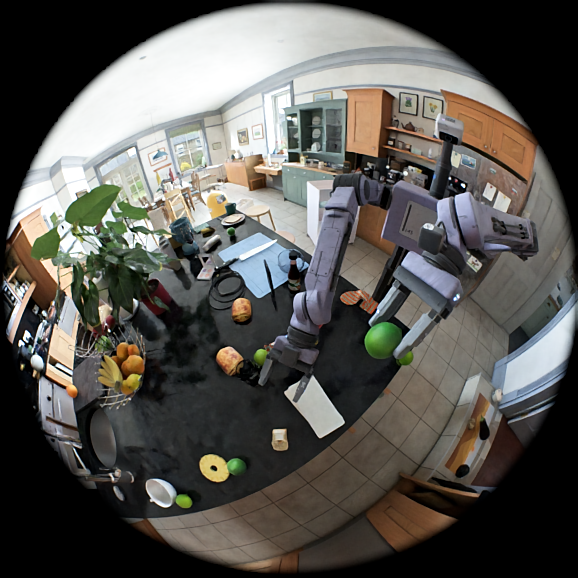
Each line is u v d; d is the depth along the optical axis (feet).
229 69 3.752
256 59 3.193
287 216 10.333
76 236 0.990
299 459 1.066
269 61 3.570
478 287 4.861
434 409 3.022
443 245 0.462
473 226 0.394
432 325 0.569
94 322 0.864
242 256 2.937
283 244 3.170
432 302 0.537
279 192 13.807
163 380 1.556
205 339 1.960
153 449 0.930
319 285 1.169
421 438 2.560
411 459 2.213
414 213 1.601
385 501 1.303
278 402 1.476
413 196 1.484
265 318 2.147
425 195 1.402
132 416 1.141
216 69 3.372
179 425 1.220
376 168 6.848
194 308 2.285
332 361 1.739
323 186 5.873
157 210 5.818
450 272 0.503
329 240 1.182
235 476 0.911
